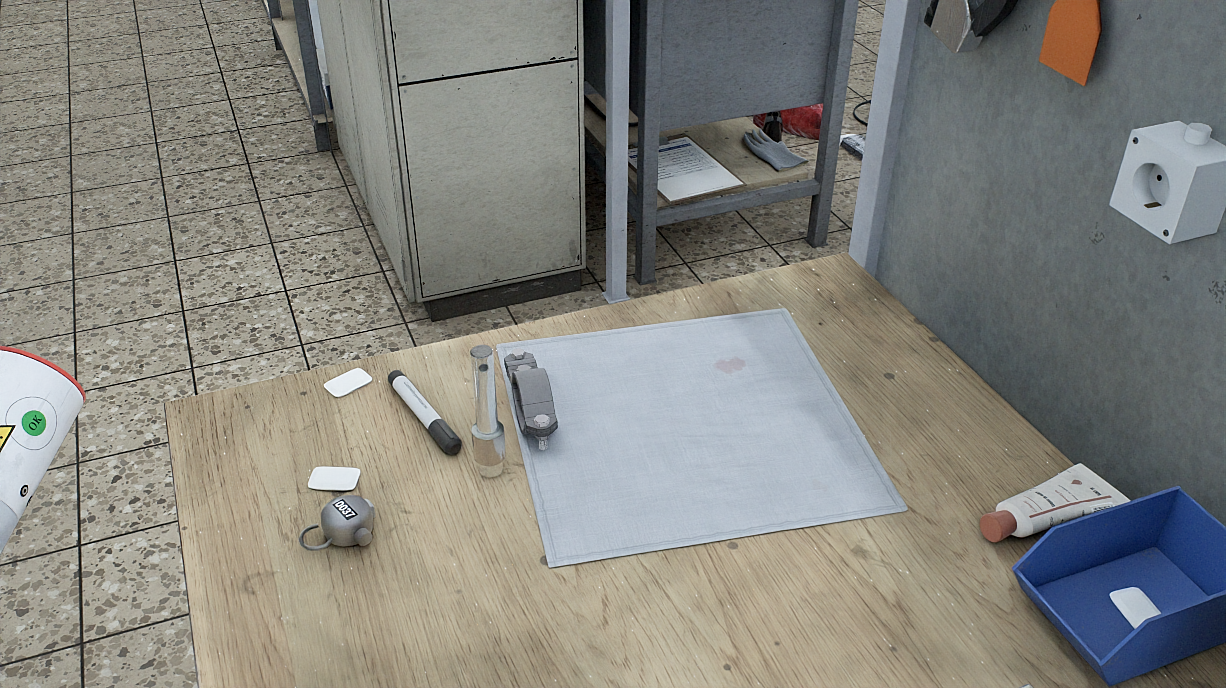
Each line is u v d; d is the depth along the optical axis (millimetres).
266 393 1159
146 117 3691
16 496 767
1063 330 1121
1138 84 966
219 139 3562
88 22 4380
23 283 2892
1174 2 913
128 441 2400
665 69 2619
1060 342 1129
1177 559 959
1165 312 993
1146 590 938
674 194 2837
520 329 1252
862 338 1240
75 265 2962
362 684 871
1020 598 942
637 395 1156
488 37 2391
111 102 3784
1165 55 933
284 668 883
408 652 896
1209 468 984
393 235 2688
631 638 907
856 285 1325
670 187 2867
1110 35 983
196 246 3040
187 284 2890
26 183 3324
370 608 932
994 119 1150
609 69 2481
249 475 1060
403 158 2474
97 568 2110
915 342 1234
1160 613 914
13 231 3101
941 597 943
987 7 1085
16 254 3005
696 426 1116
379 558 976
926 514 1021
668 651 897
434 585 952
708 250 3031
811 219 3021
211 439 1102
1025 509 984
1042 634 912
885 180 1345
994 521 973
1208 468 985
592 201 3246
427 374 1186
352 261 2981
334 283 2896
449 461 1077
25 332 2719
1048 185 1097
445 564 971
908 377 1184
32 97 3815
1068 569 948
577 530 1002
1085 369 1104
